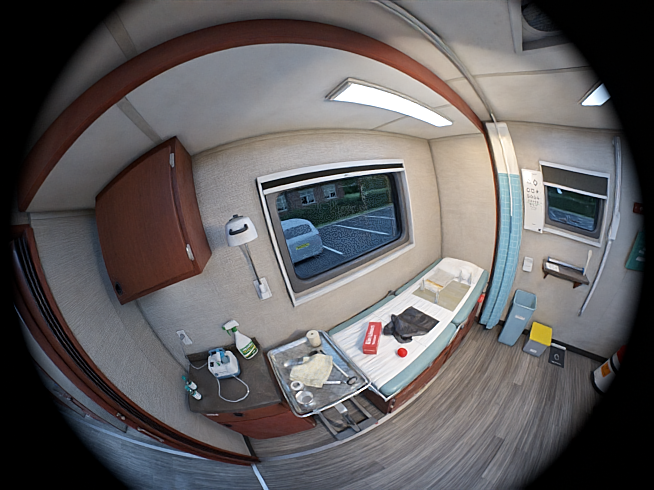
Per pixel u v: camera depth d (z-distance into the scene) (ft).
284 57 0.725
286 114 1.988
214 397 1.546
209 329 2.588
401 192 4.162
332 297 3.736
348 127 3.139
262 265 2.956
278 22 0.328
